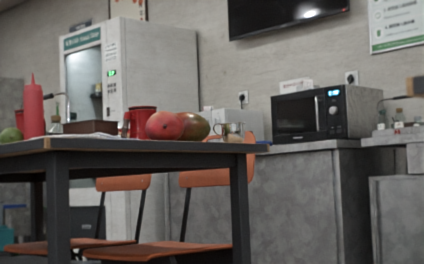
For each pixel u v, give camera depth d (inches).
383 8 151.41
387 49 150.24
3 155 66.15
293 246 142.76
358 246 136.07
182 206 166.44
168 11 204.59
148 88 180.08
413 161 125.85
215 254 87.49
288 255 143.64
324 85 162.76
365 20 155.10
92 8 233.29
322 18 163.75
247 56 180.95
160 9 207.30
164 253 76.98
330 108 138.26
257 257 149.83
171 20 203.48
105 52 179.18
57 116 87.70
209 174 93.79
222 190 156.81
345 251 132.84
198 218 162.27
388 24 150.39
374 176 142.33
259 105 177.41
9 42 274.61
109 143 63.49
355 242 135.46
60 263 61.01
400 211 128.54
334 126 138.48
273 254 146.59
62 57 194.12
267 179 148.41
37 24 259.27
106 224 176.70
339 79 159.73
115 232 173.84
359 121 140.53
